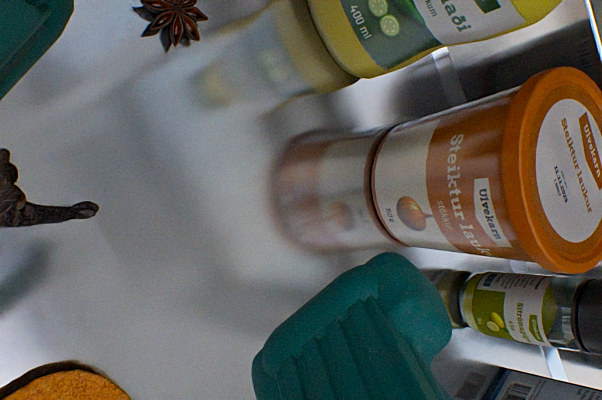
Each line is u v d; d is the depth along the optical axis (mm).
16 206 192
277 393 87
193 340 246
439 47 261
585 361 409
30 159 207
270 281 272
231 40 263
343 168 304
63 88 215
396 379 70
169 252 240
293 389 82
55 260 211
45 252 209
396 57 273
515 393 371
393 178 298
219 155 257
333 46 291
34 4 51
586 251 262
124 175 229
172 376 239
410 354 76
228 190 259
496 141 242
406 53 268
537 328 313
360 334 79
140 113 234
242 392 260
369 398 71
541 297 312
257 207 269
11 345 201
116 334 225
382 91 325
